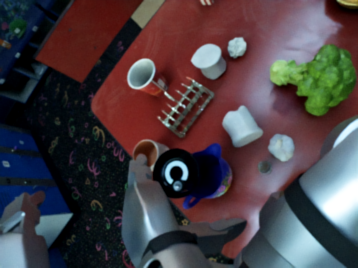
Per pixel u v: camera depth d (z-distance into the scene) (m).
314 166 0.109
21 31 2.058
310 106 0.409
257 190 0.490
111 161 1.673
